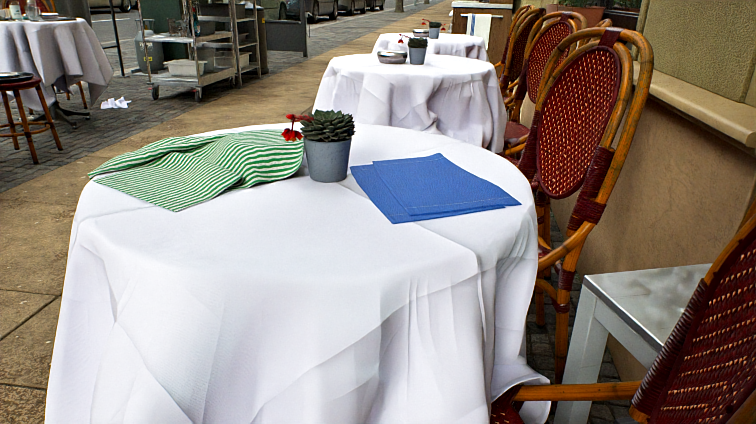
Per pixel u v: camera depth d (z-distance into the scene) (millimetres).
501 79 2559
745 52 1015
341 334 469
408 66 1864
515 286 675
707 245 1048
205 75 4949
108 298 592
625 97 953
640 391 590
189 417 454
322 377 455
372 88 1706
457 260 523
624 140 931
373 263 508
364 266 503
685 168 1172
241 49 6198
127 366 466
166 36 4756
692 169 1138
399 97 1726
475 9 5001
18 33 3346
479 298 547
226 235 562
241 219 601
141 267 500
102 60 3881
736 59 1046
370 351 484
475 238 564
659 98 1236
